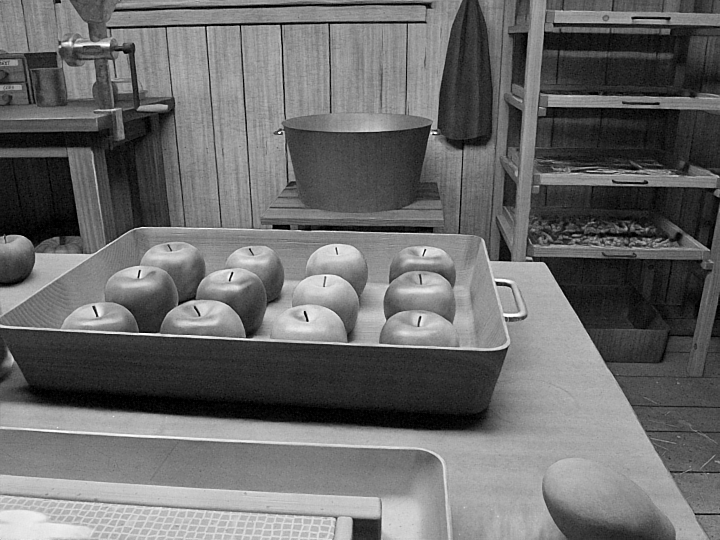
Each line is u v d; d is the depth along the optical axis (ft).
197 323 1.759
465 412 1.670
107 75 6.453
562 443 1.568
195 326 1.753
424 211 6.891
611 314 8.457
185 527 1.163
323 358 1.628
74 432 1.402
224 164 8.679
